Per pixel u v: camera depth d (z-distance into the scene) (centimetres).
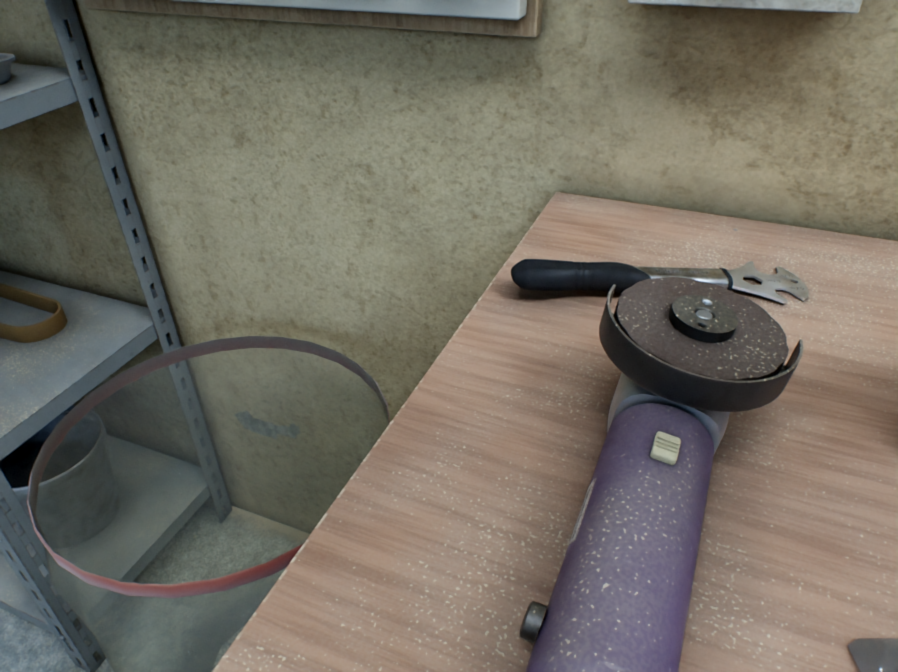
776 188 68.1
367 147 84.8
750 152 67.2
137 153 101.5
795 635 33.8
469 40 72.2
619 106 69.8
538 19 66.9
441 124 79.0
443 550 38.5
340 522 40.3
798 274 61.0
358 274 97.3
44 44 96.8
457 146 79.7
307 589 36.7
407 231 89.6
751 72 63.3
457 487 42.2
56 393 101.7
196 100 91.5
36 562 104.4
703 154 69.1
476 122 77.1
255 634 34.7
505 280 61.6
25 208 120.3
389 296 97.3
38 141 108.9
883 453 43.3
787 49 61.1
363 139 84.4
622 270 57.2
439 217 86.3
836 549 37.7
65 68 95.8
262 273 105.2
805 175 66.4
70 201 114.2
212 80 88.5
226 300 112.3
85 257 121.3
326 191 91.2
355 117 83.1
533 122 74.4
